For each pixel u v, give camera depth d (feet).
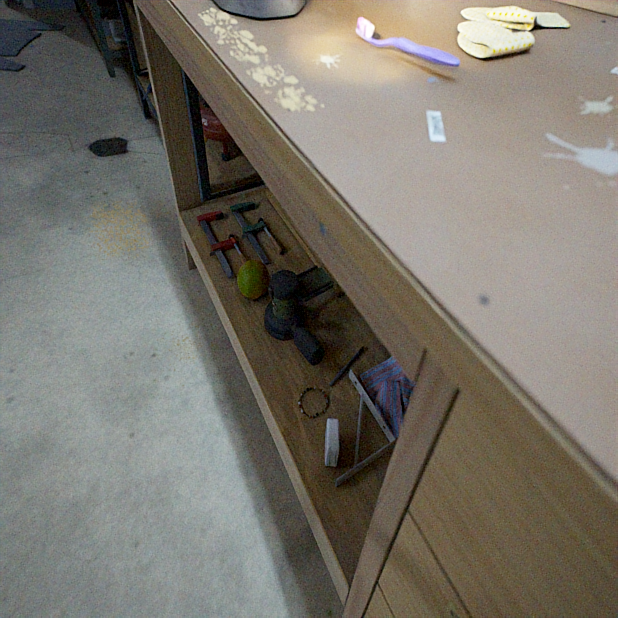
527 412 0.783
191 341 4.611
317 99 1.587
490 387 0.846
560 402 0.764
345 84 1.694
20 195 6.143
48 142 7.130
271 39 1.983
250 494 3.584
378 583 2.059
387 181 1.231
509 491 1.048
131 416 4.002
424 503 1.433
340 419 3.178
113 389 4.182
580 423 0.740
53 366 4.330
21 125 7.397
